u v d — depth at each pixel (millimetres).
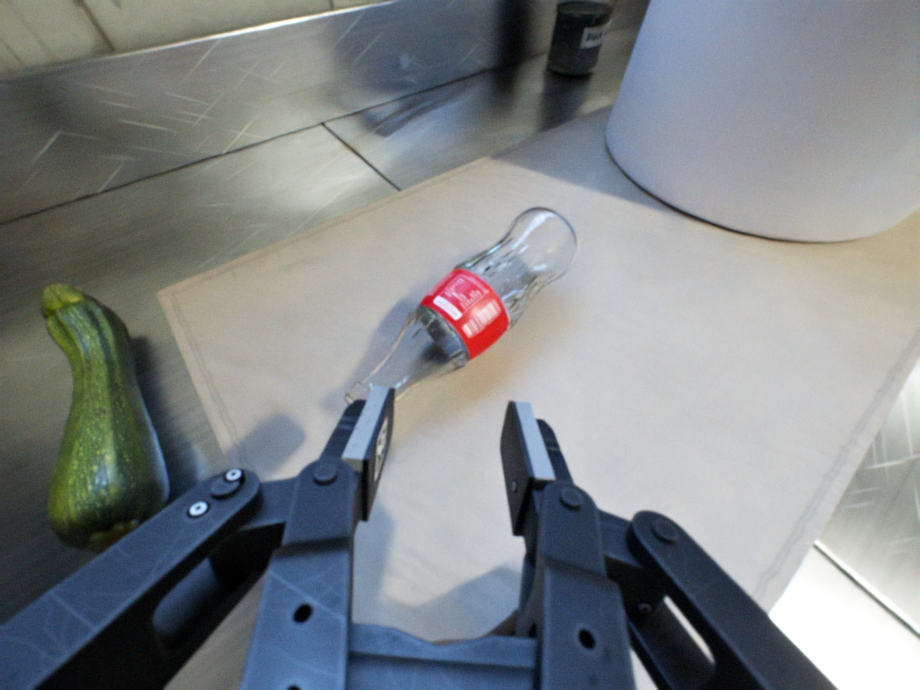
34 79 259
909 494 181
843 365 222
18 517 173
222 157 359
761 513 174
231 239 289
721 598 61
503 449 117
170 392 211
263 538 70
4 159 275
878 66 195
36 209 305
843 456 190
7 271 267
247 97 343
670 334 235
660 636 72
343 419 102
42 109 270
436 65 437
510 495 100
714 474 185
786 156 242
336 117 406
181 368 221
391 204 315
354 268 270
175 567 56
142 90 296
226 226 298
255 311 245
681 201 302
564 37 449
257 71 334
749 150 251
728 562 163
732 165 262
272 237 290
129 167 324
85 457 153
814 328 239
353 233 292
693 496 179
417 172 345
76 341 197
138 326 239
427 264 272
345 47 365
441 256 277
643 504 176
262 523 69
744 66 228
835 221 266
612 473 185
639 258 276
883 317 244
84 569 53
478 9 423
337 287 258
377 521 172
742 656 53
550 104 430
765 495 179
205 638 66
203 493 68
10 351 227
